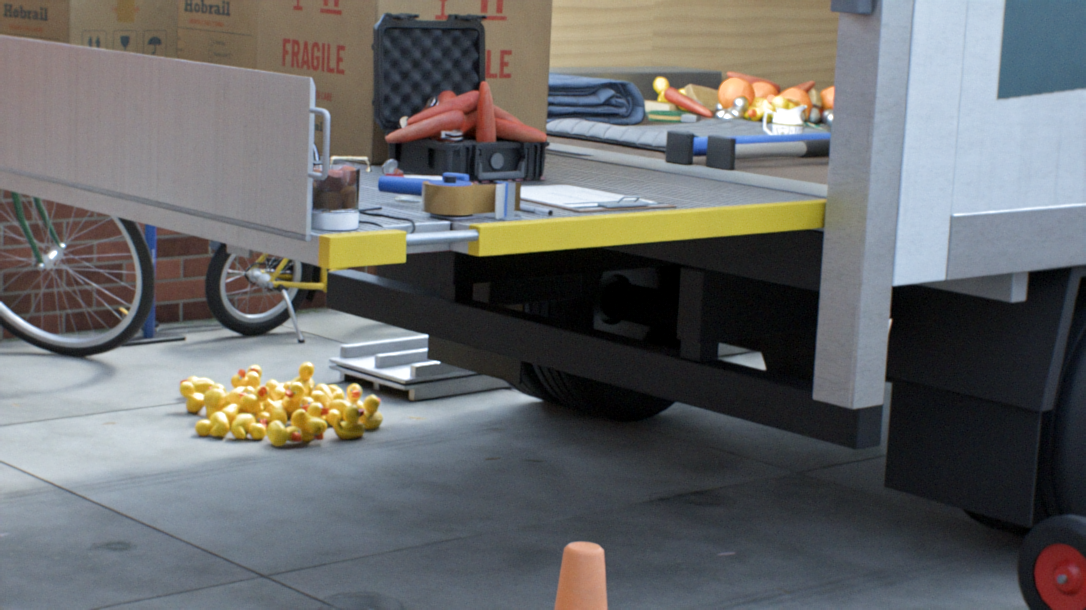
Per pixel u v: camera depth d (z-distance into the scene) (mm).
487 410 6256
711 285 4694
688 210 3911
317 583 4542
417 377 6315
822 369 4161
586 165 4606
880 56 4000
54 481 5255
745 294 4772
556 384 6070
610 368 4913
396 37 4283
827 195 4117
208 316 7454
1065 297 4554
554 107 5378
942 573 4830
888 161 4063
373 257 3431
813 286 4283
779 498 5417
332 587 4519
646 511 5235
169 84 3647
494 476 5503
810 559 4892
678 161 4700
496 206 3648
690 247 4529
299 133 3377
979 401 4704
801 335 5563
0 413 5935
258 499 5179
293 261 7226
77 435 5727
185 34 5071
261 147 3458
